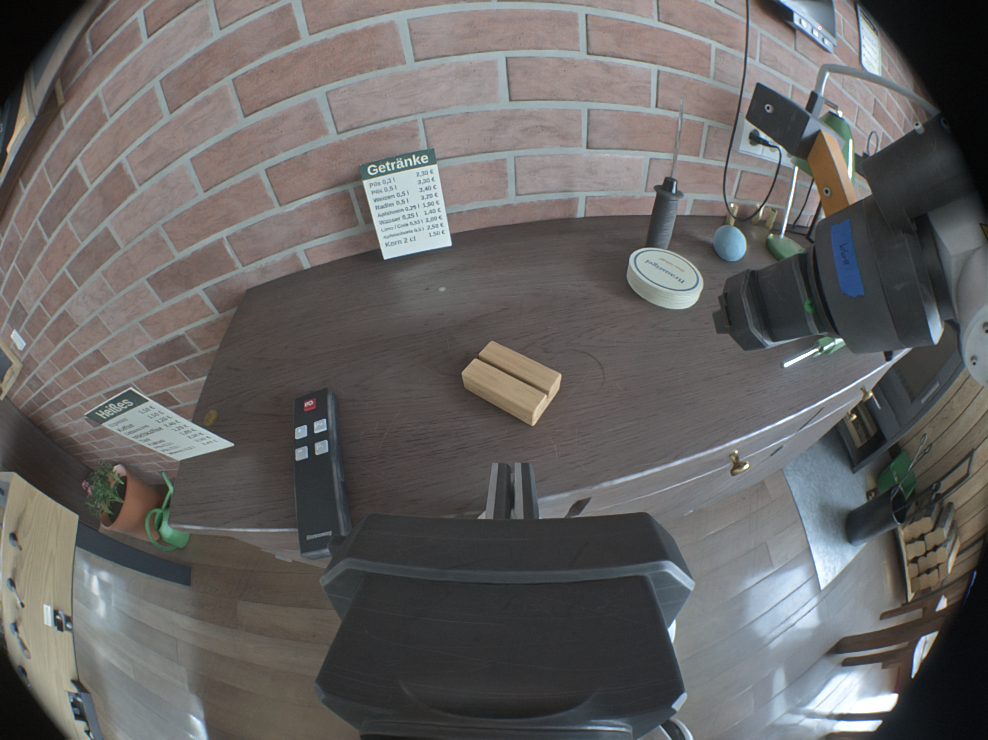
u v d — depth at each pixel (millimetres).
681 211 523
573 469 268
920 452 490
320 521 241
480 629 62
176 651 692
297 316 443
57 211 215
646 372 317
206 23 148
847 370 267
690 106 346
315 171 399
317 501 252
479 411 314
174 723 426
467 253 479
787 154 371
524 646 57
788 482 895
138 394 180
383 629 62
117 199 291
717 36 221
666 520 809
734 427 263
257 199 408
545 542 85
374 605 69
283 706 636
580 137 411
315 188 421
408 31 261
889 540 505
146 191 313
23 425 526
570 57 305
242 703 611
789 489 880
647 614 58
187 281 477
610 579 71
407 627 63
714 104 333
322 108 328
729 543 839
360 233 504
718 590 753
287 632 826
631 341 343
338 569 83
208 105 259
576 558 78
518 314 386
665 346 334
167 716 437
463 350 362
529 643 57
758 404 272
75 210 247
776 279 141
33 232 192
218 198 383
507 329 373
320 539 232
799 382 276
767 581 708
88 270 354
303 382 363
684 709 524
